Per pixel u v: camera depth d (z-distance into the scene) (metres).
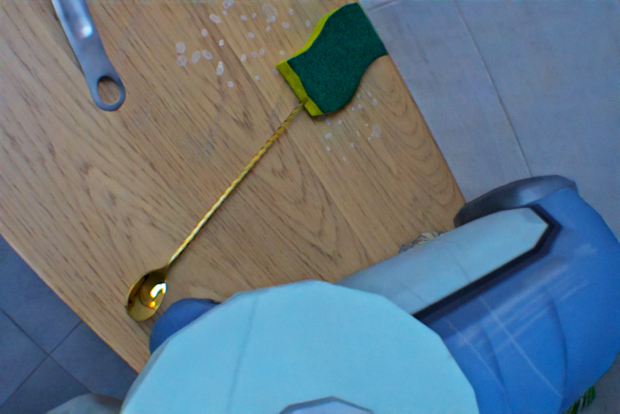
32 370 1.081
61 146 0.343
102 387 1.196
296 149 0.474
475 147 0.562
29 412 1.074
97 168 0.362
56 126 0.339
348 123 0.511
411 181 0.574
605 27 0.356
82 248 0.358
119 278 0.378
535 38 0.410
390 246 0.559
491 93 0.490
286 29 0.458
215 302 0.062
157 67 0.385
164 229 0.399
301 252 0.485
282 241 0.471
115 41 0.361
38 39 0.324
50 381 1.110
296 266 0.482
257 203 0.452
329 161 0.499
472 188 0.617
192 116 0.408
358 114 0.519
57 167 0.342
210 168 0.421
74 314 1.148
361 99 0.520
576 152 0.468
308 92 0.450
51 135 0.338
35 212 0.334
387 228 0.554
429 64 0.518
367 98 0.525
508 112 0.493
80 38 0.334
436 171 0.600
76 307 0.357
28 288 1.074
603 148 0.441
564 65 0.409
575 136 0.456
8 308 1.044
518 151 0.522
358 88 0.517
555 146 0.482
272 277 0.466
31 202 0.332
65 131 0.344
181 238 0.409
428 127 0.587
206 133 0.417
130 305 0.374
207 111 0.416
